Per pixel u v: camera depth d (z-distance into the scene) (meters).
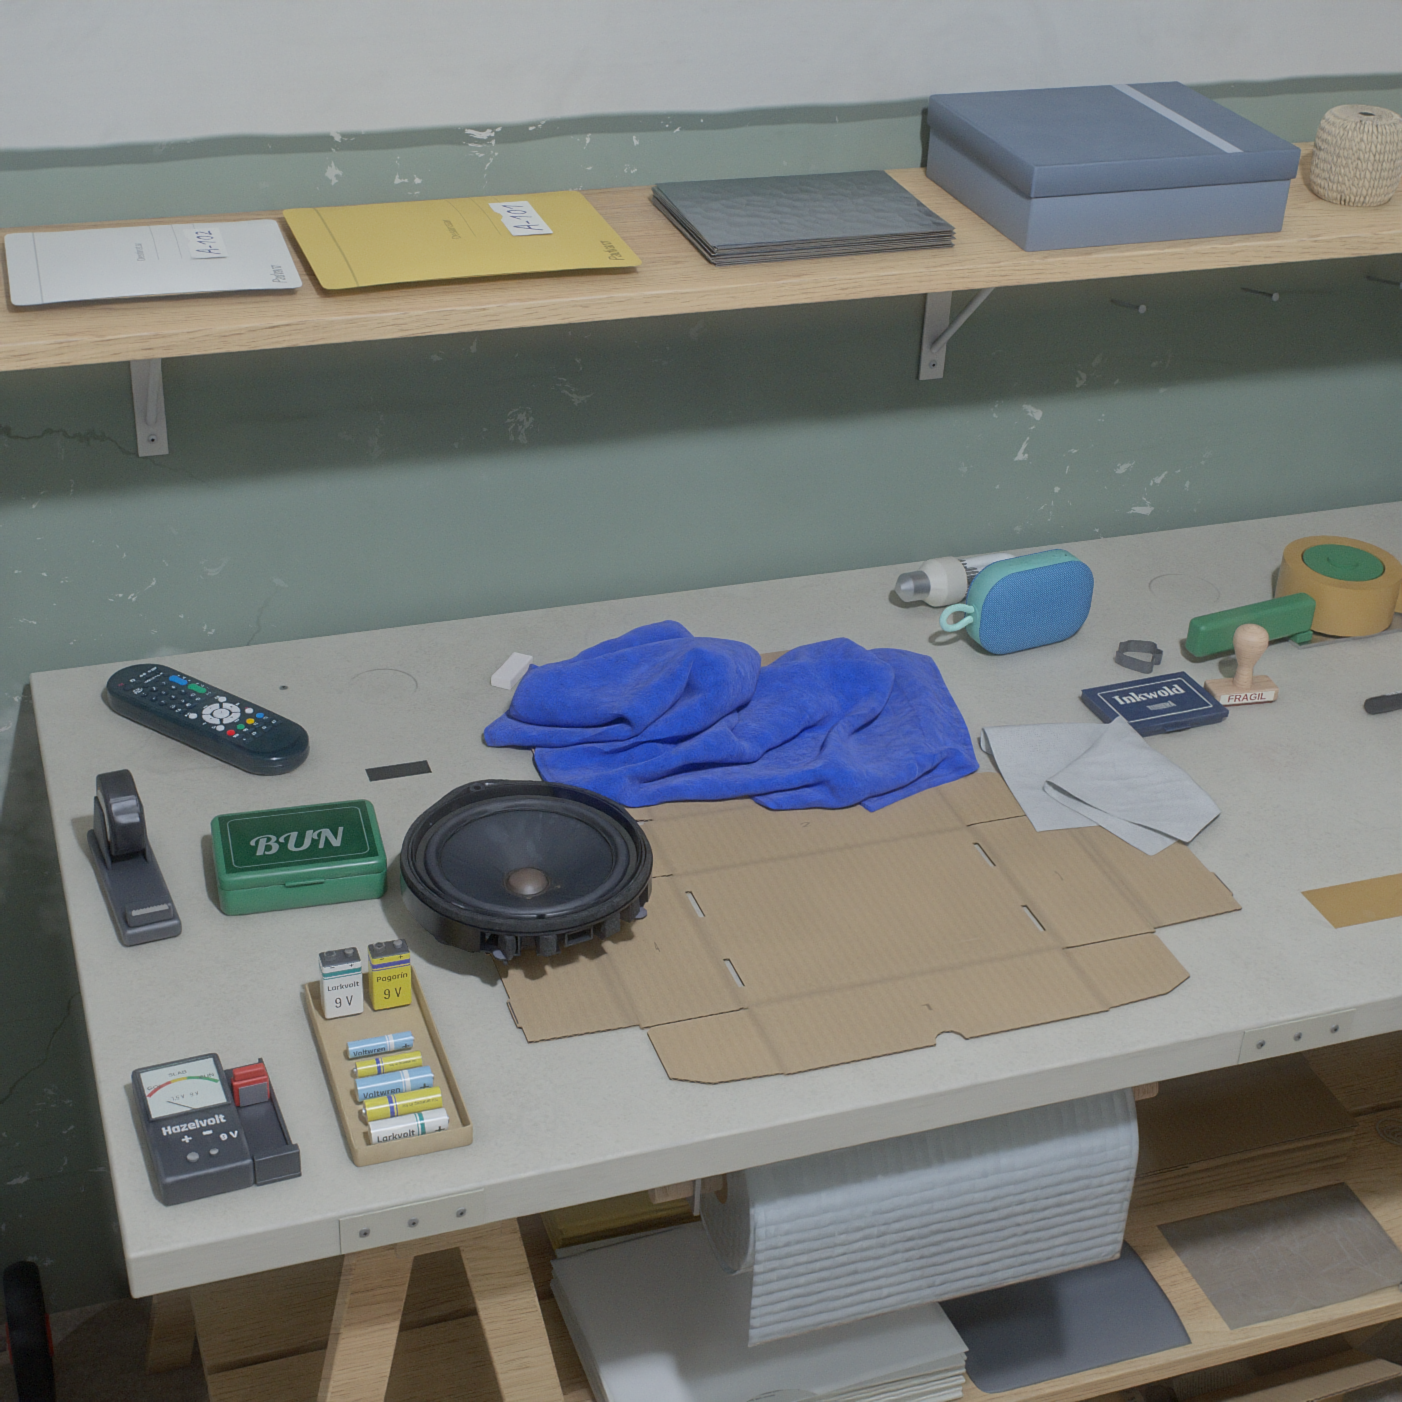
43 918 2.000
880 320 1.978
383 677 1.869
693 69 1.800
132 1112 1.395
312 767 1.745
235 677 1.858
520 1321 1.527
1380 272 2.137
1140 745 1.787
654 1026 1.488
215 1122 1.358
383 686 1.857
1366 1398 2.221
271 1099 1.404
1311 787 1.786
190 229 1.632
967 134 1.795
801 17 1.809
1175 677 1.905
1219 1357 1.880
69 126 1.659
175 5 1.640
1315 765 1.816
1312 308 2.131
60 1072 2.092
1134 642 1.961
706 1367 1.768
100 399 1.773
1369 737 1.858
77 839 1.647
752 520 2.039
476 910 1.484
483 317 1.588
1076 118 1.811
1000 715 1.861
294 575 1.910
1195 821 1.713
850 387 2.002
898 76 1.864
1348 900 1.653
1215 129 1.802
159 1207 1.325
